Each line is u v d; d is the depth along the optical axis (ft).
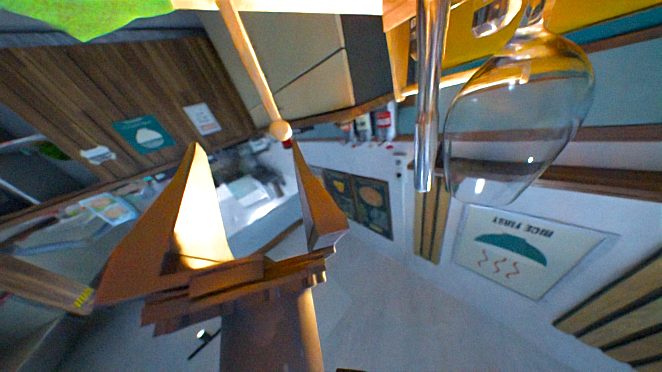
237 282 0.225
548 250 2.387
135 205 15.412
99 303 0.183
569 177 1.678
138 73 3.866
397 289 5.216
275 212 8.205
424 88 0.485
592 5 1.137
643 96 1.340
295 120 2.900
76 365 6.146
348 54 1.532
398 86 0.807
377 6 0.775
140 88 3.941
